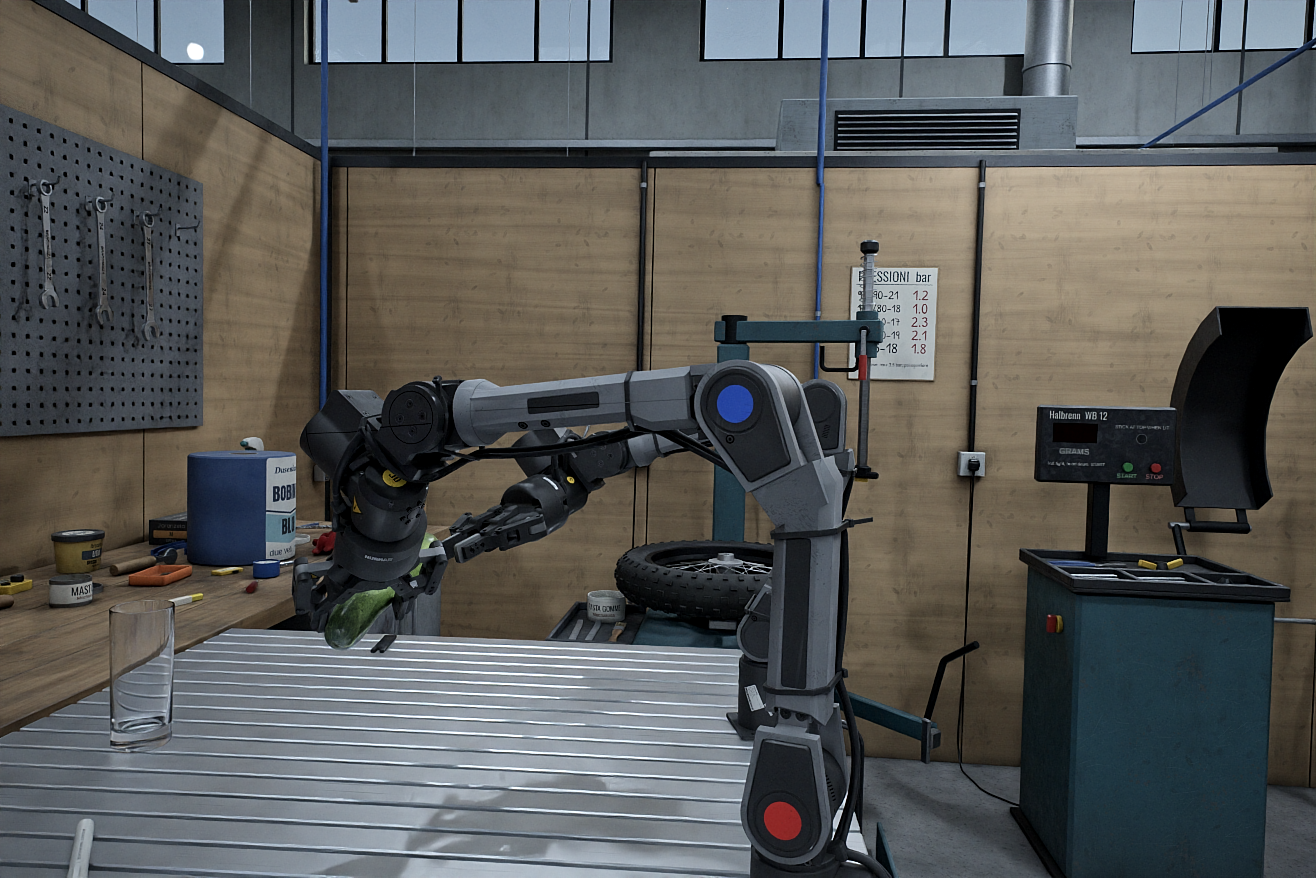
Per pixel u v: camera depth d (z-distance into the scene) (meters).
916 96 7.165
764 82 7.273
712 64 7.307
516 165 3.404
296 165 3.206
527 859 0.802
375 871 0.776
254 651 1.403
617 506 3.422
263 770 0.973
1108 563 2.770
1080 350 3.239
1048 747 2.659
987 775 3.236
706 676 1.328
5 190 1.951
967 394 3.282
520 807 0.899
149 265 2.360
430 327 3.464
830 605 0.631
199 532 2.118
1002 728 3.318
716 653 1.447
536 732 1.095
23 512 2.041
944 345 3.283
